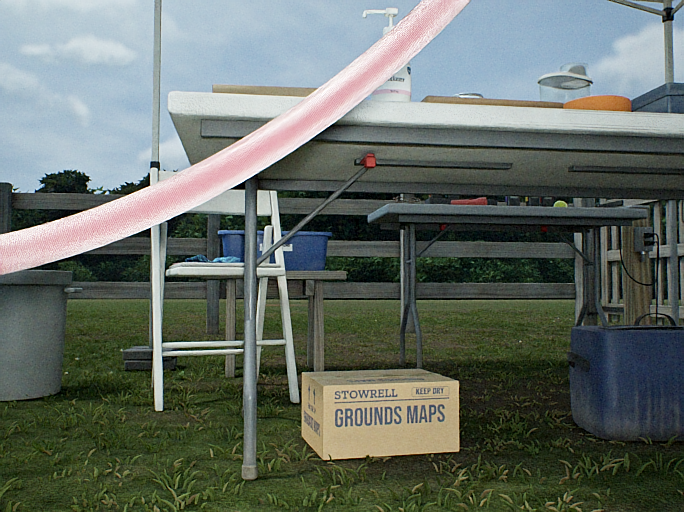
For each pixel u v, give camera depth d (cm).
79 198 534.7
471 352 386.8
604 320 305.6
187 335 520.3
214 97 123.4
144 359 294.8
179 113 122.9
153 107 310.1
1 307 215.0
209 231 538.6
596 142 138.2
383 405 146.2
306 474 131.2
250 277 138.9
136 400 213.5
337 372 165.7
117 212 36.6
